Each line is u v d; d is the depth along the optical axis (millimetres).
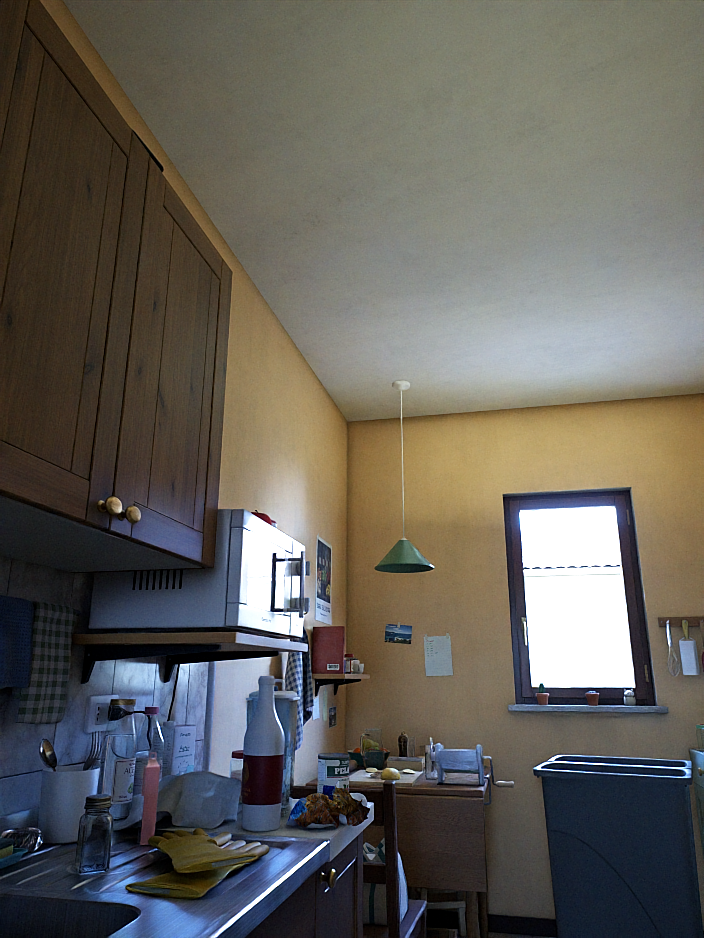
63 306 1007
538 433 4015
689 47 1752
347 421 4309
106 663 1623
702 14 1665
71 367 1016
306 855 1133
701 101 1916
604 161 2139
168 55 1780
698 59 1786
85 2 1641
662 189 2260
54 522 1024
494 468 4015
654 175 2198
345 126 2007
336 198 2308
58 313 995
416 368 3571
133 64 1807
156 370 1266
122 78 1849
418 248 2575
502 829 3473
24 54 957
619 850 2253
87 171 1090
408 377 3678
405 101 1919
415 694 3756
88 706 1538
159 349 1282
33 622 1315
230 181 2231
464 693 3699
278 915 1046
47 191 988
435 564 3934
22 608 1280
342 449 4130
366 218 2408
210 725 1980
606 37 1726
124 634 1469
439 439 4144
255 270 2718
